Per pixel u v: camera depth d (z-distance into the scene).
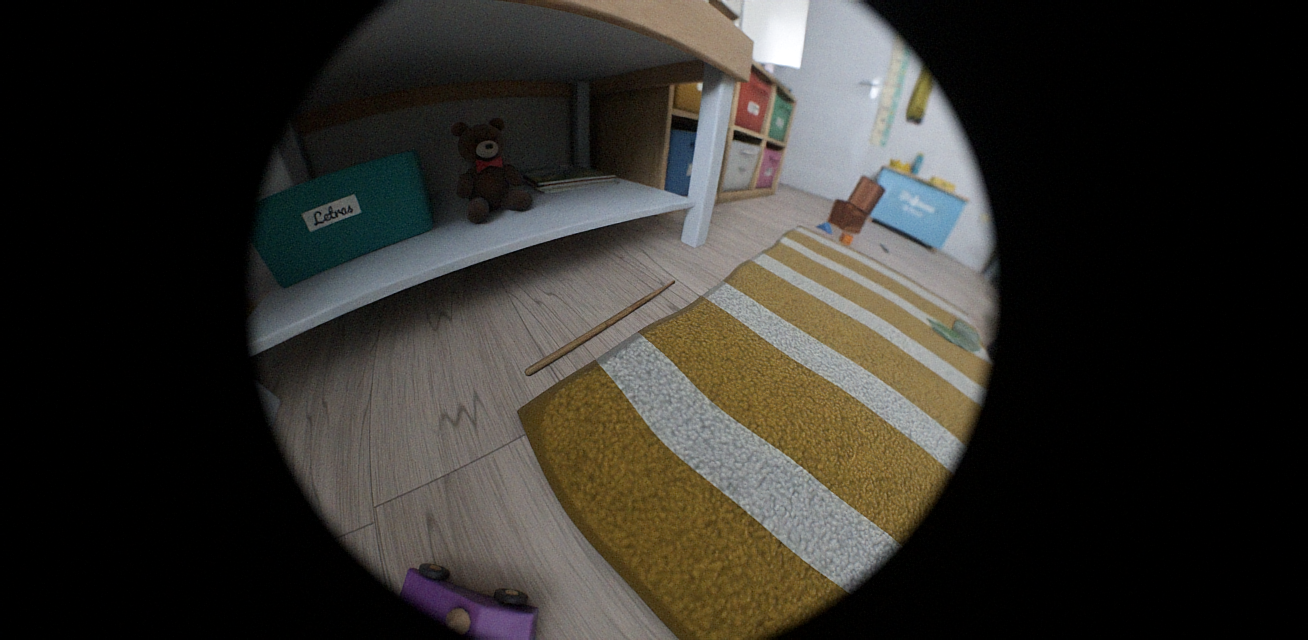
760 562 0.111
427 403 0.218
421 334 0.302
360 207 0.240
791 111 0.925
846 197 1.485
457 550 0.114
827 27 0.950
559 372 0.276
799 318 0.358
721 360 0.288
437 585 0.078
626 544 0.131
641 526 0.142
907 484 0.127
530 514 0.150
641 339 0.312
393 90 0.377
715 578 0.106
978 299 0.469
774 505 0.149
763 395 0.246
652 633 0.081
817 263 0.540
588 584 0.110
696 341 0.311
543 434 0.203
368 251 0.274
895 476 0.138
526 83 0.598
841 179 1.462
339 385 0.205
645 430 0.215
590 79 0.634
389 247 0.293
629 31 0.285
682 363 0.282
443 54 0.279
